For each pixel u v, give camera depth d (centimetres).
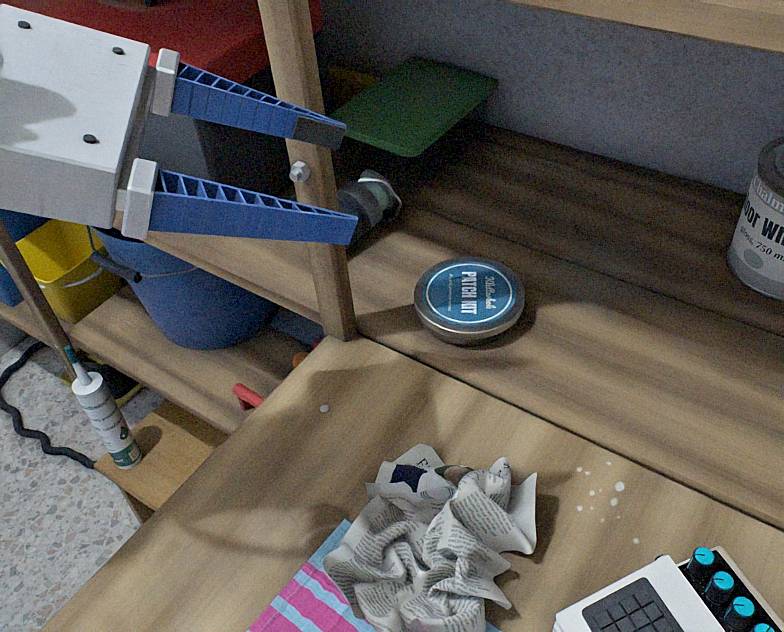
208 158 76.1
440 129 83.7
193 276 106.6
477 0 87.0
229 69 74.1
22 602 145.8
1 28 41.5
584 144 90.7
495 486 54.5
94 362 187.1
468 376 66.8
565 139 91.8
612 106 85.5
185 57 72.8
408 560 53.8
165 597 54.2
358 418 64.3
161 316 115.7
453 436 62.4
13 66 39.4
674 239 78.1
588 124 88.7
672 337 68.6
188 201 37.9
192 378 116.8
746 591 47.7
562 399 64.4
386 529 54.1
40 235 135.7
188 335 117.8
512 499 57.5
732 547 54.1
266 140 82.4
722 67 76.1
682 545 54.4
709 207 81.4
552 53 85.7
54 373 187.5
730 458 59.3
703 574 47.7
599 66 83.4
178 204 37.9
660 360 66.7
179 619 53.0
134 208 36.9
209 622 52.7
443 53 94.3
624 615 45.4
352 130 84.5
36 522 158.0
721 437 60.7
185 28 77.4
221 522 58.1
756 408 62.5
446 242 80.2
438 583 50.5
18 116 36.6
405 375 67.4
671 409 62.9
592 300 72.6
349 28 100.6
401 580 52.3
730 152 81.0
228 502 59.3
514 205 84.0
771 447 59.8
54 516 158.7
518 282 71.4
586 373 66.2
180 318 114.3
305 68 51.6
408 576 53.6
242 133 78.8
